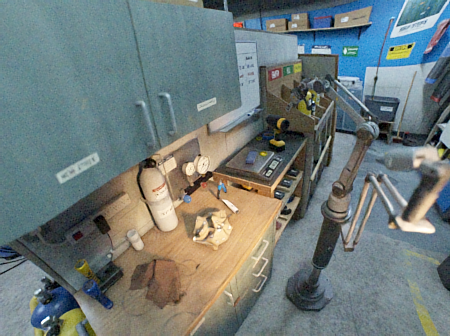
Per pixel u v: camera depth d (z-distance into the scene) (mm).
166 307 655
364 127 668
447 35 2691
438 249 1528
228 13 708
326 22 3126
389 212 415
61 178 385
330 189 2472
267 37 1610
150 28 473
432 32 2727
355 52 3299
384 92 3341
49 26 313
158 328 588
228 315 942
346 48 3353
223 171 1346
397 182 2357
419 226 354
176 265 800
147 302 674
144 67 497
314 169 1981
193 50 622
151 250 899
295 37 2190
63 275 664
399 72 3067
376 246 1644
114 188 812
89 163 437
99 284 696
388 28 2880
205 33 642
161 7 477
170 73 574
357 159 755
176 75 595
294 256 1749
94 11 358
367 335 1117
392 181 2391
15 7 288
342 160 3016
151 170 859
